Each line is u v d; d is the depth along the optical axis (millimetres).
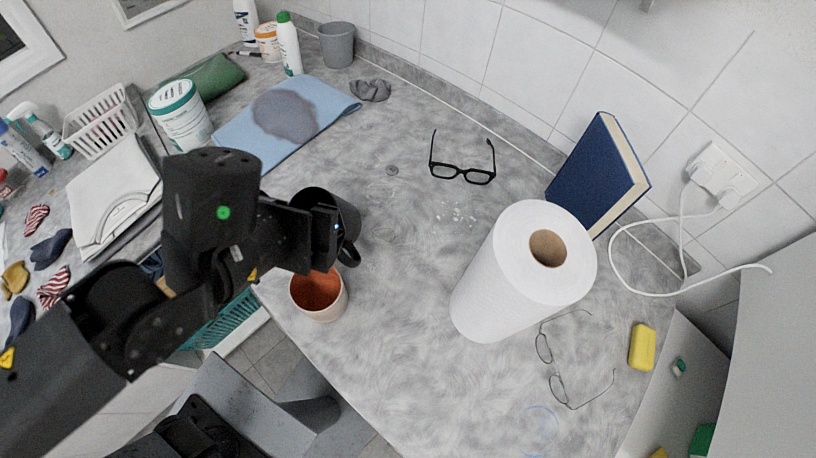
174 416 274
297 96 704
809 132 221
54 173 593
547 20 448
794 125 234
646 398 436
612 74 426
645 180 351
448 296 494
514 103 627
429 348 447
